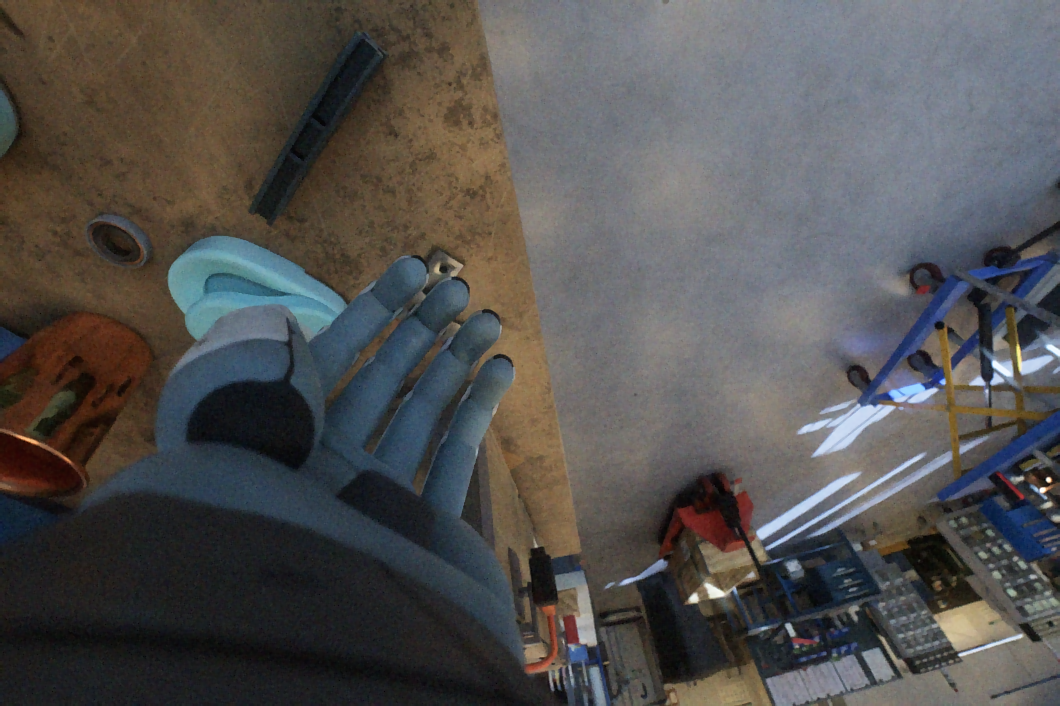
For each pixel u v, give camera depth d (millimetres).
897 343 1816
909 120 1002
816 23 814
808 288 1454
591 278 1298
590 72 855
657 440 2145
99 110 149
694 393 1866
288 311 114
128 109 151
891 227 1281
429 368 146
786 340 1671
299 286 211
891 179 1139
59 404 179
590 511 2757
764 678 4210
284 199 169
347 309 134
